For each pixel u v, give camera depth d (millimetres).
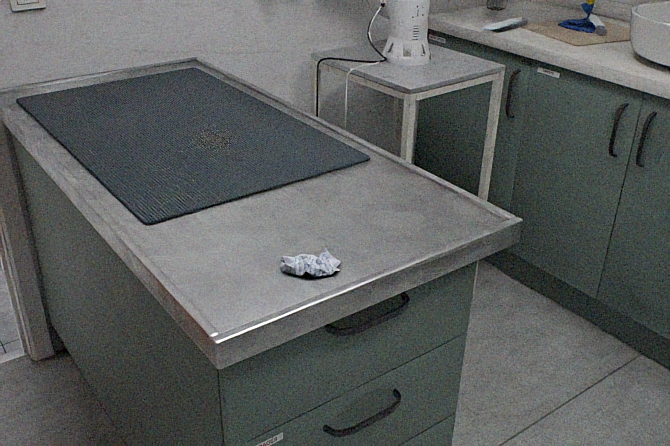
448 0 2626
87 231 1450
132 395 1521
